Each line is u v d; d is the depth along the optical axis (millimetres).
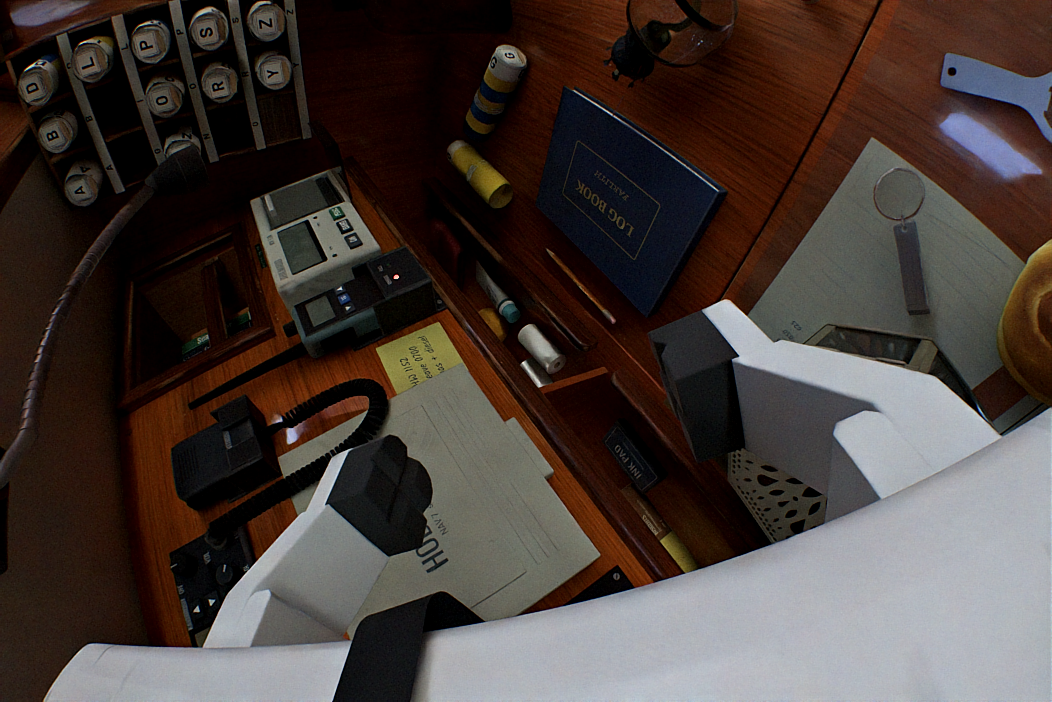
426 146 706
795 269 291
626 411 553
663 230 369
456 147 582
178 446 309
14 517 162
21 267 234
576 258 517
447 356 417
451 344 426
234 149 442
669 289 407
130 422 353
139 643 236
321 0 427
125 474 322
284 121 450
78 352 312
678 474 508
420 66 584
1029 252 148
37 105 226
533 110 465
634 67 312
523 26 412
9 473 128
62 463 236
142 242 507
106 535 262
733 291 349
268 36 335
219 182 530
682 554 541
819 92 219
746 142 281
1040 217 136
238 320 540
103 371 358
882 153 203
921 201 190
